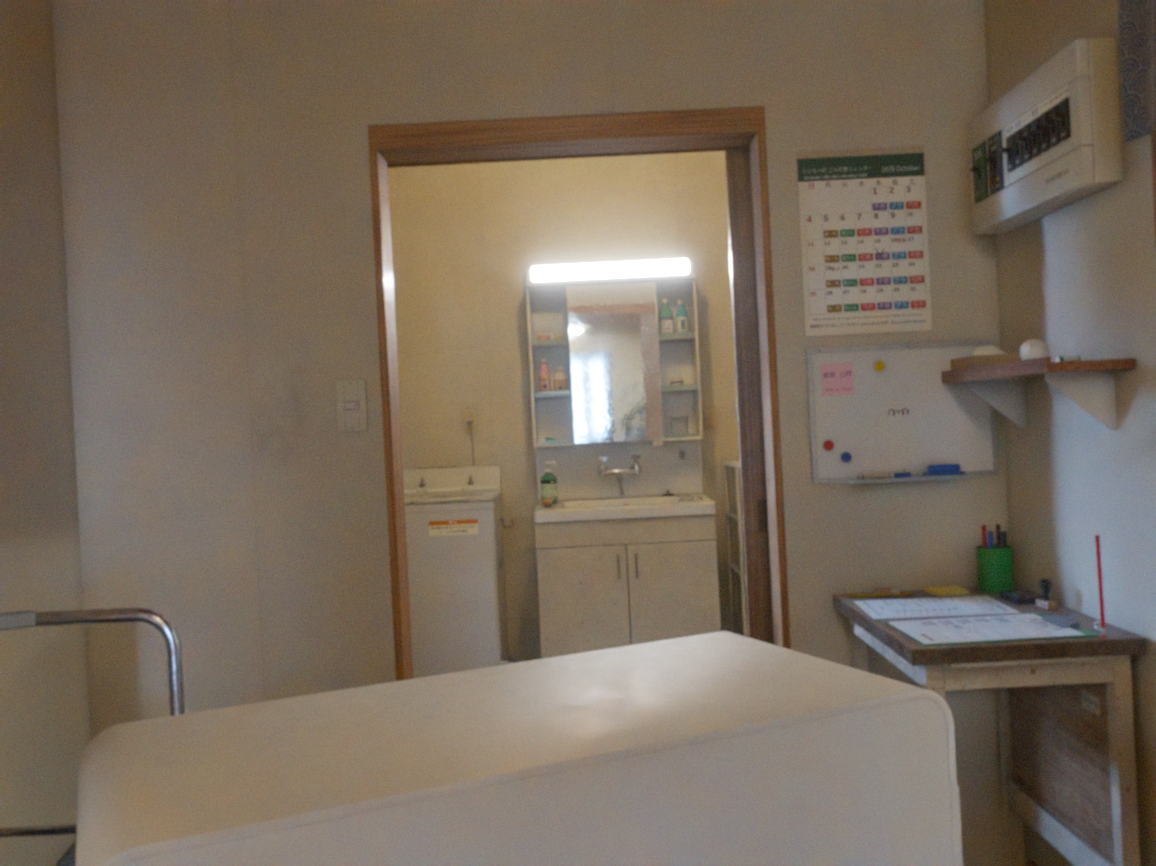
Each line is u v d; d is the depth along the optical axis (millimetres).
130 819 815
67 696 2471
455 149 2594
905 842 1060
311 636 2572
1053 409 2296
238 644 2572
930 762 1075
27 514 2335
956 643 1956
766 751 991
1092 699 2076
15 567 2275
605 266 4769
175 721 1092
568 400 4943
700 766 960
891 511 2572
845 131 2567
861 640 2499
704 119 2567
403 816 842
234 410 2569
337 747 974
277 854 801
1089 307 2112
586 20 2565
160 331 2568
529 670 1239
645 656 1282
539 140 2566
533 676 1209
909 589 2573
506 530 4954
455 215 4947
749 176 2706
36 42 2479
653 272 4770
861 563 2572
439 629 4415
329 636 2572
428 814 851
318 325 2568
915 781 1067
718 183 4947
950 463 2565
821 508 2572
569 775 904
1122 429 2006
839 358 2564
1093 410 2025
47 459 2434
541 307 4941
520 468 4953
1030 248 2372
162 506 2570
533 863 889
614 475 4929
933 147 2567
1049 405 2315
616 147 2652
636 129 2567
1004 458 2572
